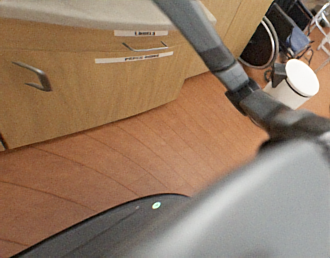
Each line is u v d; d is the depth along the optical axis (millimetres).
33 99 795
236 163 1481
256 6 1310
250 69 2080
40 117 880
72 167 1078
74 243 834
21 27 606
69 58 698
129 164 1144
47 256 817
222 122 1571
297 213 165
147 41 758
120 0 638
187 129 1383
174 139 1306
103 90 868
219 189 138
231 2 1089
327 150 297
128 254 110
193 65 1368
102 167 1104
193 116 1452
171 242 114
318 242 166
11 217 1001
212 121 1523
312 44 3408
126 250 112
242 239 132
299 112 400
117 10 617
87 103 900
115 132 1180
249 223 138
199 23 398
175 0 360
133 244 113
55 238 829
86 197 1055
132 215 891
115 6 620
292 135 286
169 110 1374
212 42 436
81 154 1102
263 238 140
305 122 333
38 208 1018
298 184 180
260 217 145
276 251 142
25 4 536
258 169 162
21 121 869
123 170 1126
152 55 830
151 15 666
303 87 1371
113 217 873
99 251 843
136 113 1169
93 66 749
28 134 946
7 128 880
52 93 795
